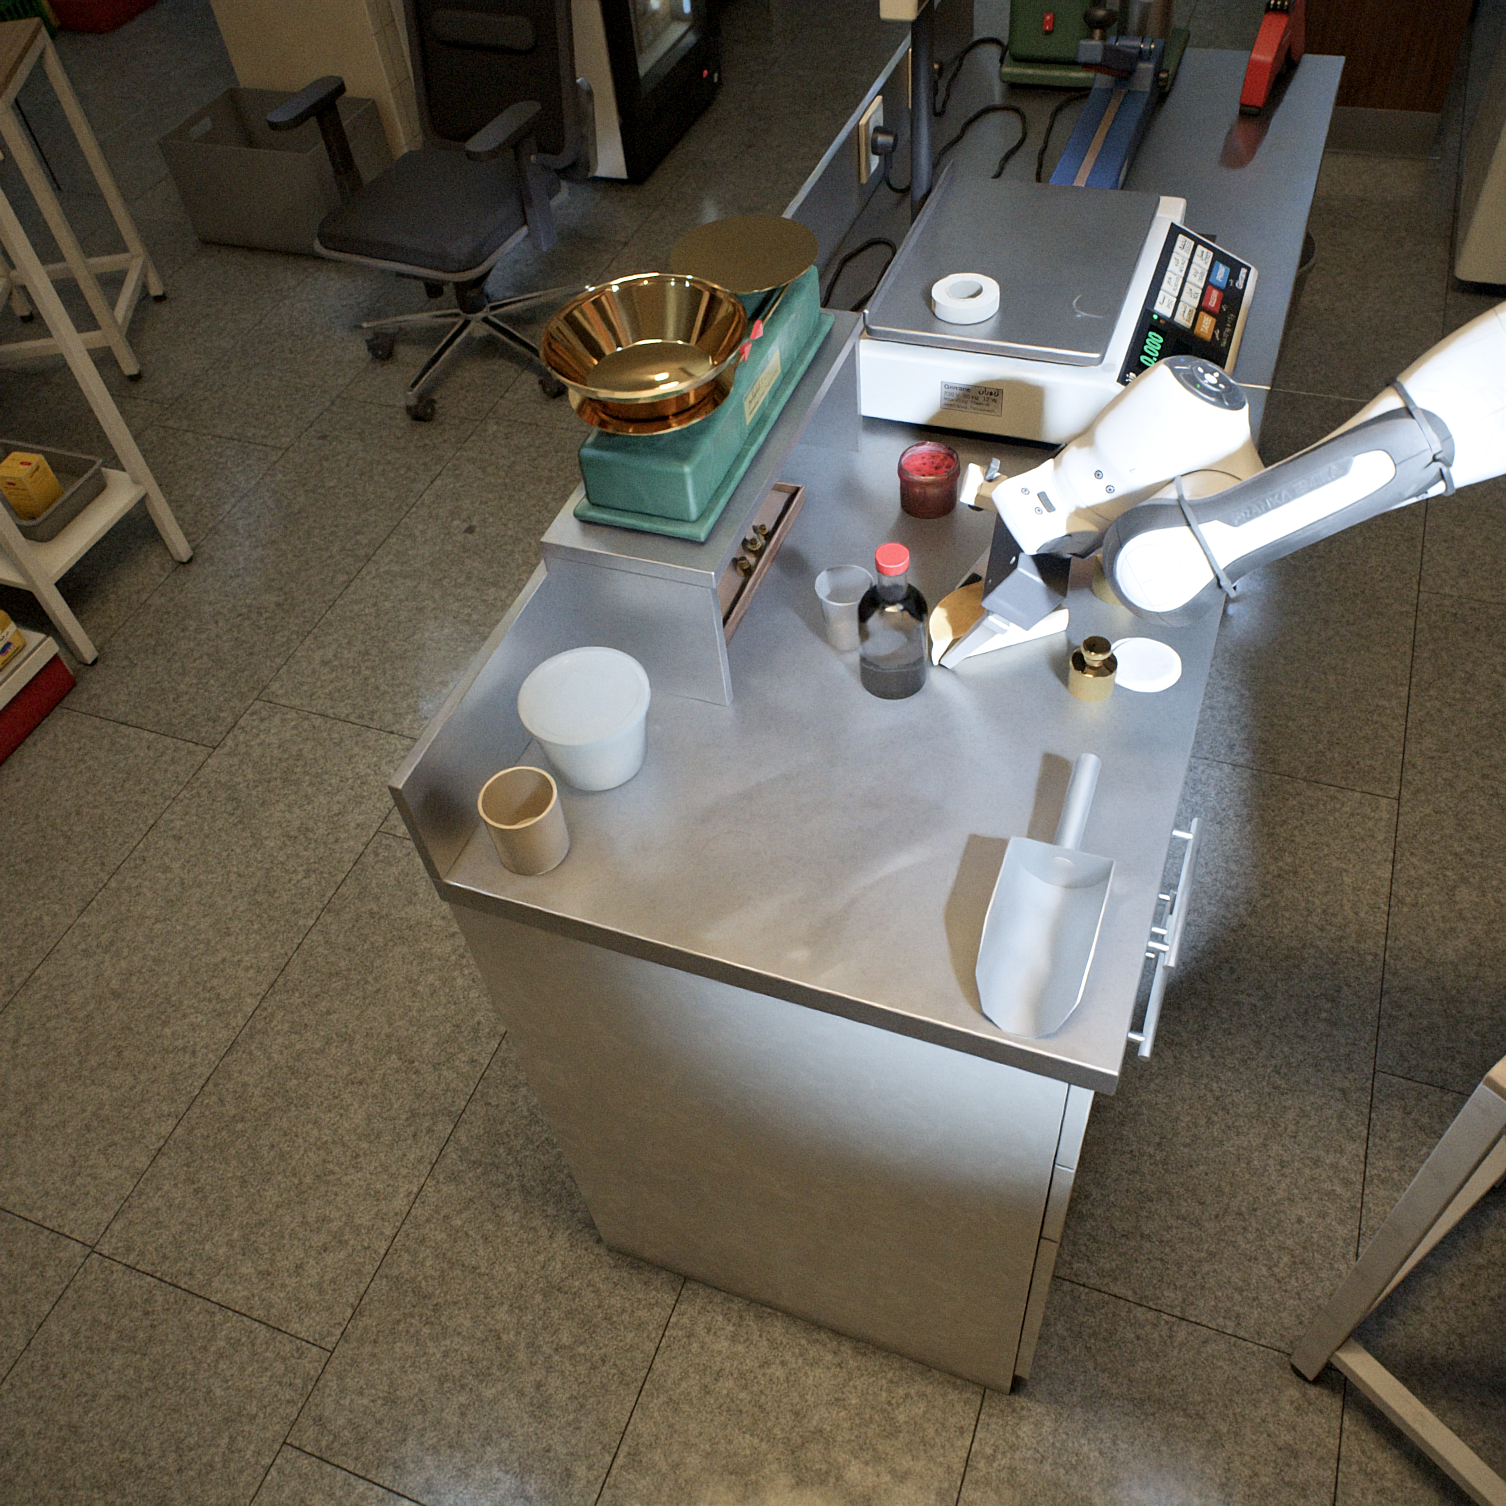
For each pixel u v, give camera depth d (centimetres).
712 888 113.5
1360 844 215.5
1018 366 142.6
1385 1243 133.2
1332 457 91.8
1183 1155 184.6
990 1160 118.6
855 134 177.2
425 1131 196.9
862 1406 167.1
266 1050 208.3
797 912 111.2
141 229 395.7
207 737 254.4
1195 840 123.4
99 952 223.5
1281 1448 160.1
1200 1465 159.7
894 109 190.9
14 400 339.7
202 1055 208.7
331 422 320.4
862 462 150.0
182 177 370.6
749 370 121.0
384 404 323.5
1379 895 209.0
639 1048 128.6
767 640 132.7
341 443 314.3
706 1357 172.6
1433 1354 165.4
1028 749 120.5
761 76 427.2
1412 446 89.1
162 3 520.5
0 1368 179.6
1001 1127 113.1
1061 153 193.1
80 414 332.6
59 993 218.7
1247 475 104.9
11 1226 192.8
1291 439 284.2
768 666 130.3
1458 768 223.7
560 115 304.0
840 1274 155.8
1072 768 118.6
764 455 124.6
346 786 243.1
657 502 116.1
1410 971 200.0
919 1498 159.9
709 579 115.0
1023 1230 127.3
